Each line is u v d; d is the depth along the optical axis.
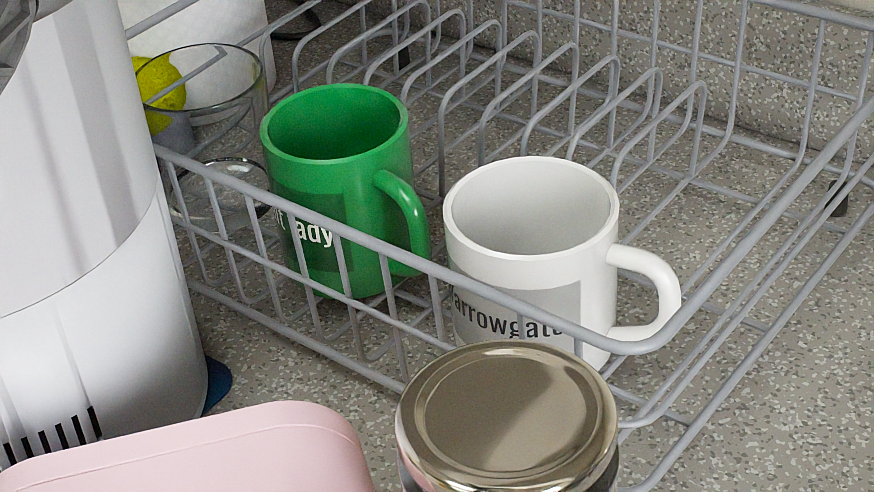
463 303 0.643
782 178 0.793
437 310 0.606
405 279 0.744
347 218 0.690
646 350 0.536
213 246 0.783
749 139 0.828
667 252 0.781
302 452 0.541
